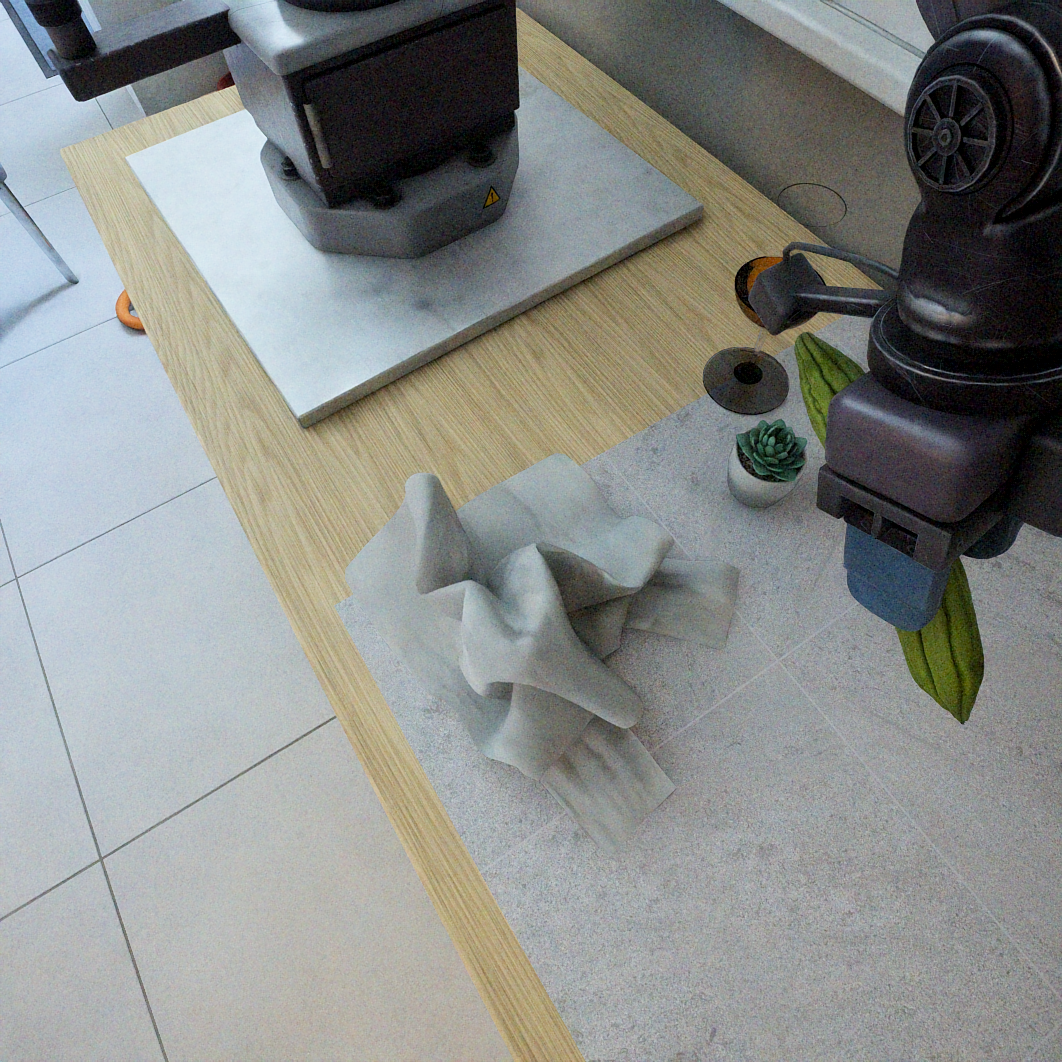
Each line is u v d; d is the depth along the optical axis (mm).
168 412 1517
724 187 673
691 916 375
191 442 1476
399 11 482
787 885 381
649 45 725
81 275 1739
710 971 363
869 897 377
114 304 1685
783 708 429
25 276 1744
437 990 992
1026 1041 343
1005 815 395
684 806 403
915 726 421
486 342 582
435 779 413
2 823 1112
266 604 1291
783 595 465
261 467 526
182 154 693
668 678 440
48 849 1092
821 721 424
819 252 273
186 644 1256
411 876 1066
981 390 201
